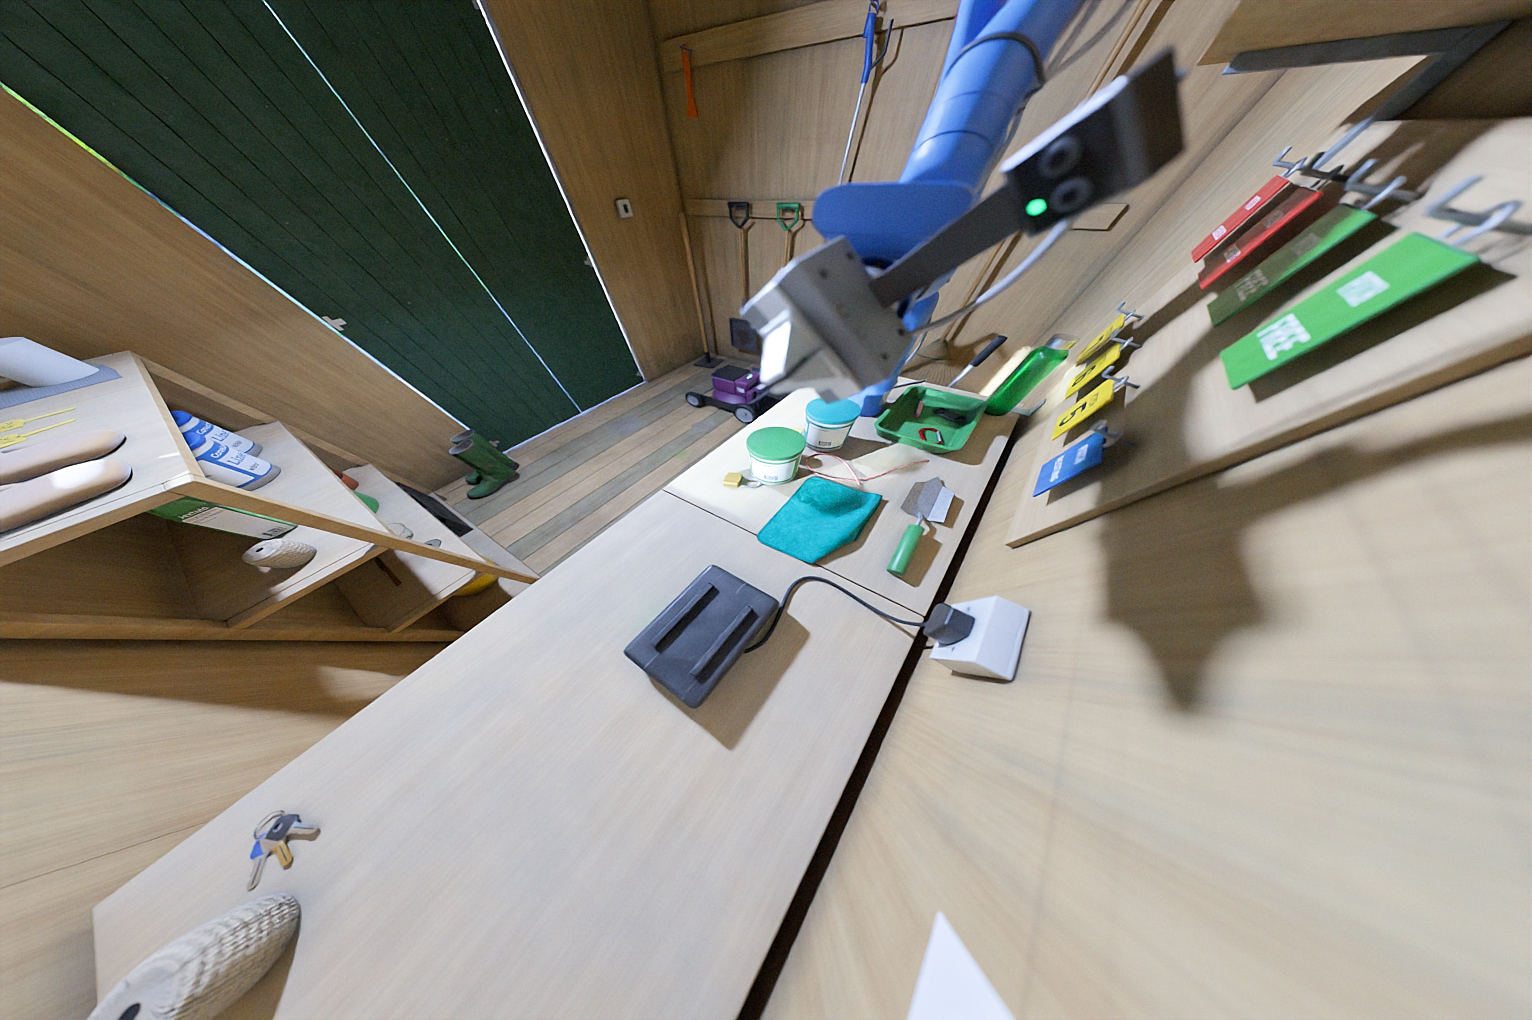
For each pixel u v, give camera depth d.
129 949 0.282
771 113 1.388
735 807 0.328
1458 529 0.120
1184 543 0.210
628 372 2.359
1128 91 0.105
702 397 2.183
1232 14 0.205
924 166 0.263
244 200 0.935
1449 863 0.085
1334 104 0.449
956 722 0.285
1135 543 0.244
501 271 1.472
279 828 0.328
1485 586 0.107
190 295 0.943
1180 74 0.123
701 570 0.516
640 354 2.314
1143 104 0.107
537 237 1.500
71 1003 0.268
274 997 0.263
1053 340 0.597
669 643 0.397
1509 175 0.173
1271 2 0.188
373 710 0.400
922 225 0.182
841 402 0.636
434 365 1.485
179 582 0.695
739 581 0.451
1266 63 0.317
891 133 1.256
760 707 0.386
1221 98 0.890
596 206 1.583
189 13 0.760
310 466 0.940
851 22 1.087
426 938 0.280
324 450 1.351
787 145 1.447
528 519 1.615
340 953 0.276
